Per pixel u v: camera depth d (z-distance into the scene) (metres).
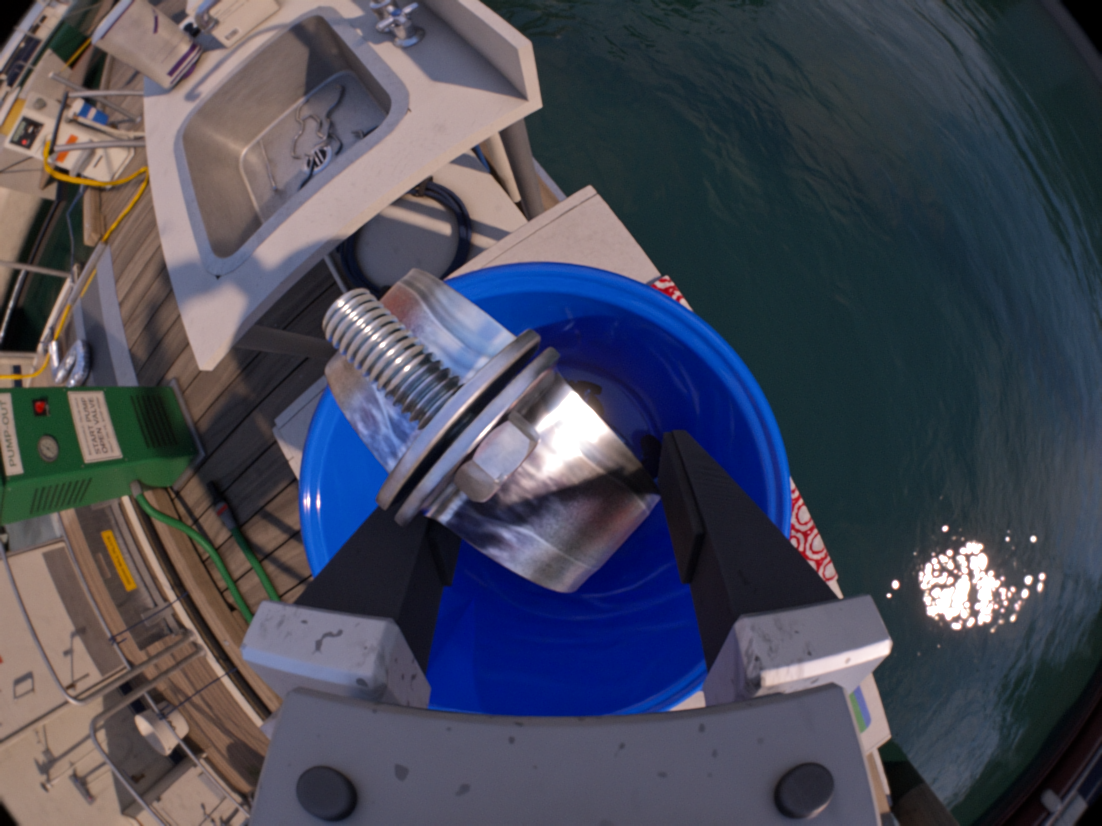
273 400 1.361
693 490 0.084
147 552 1.468
